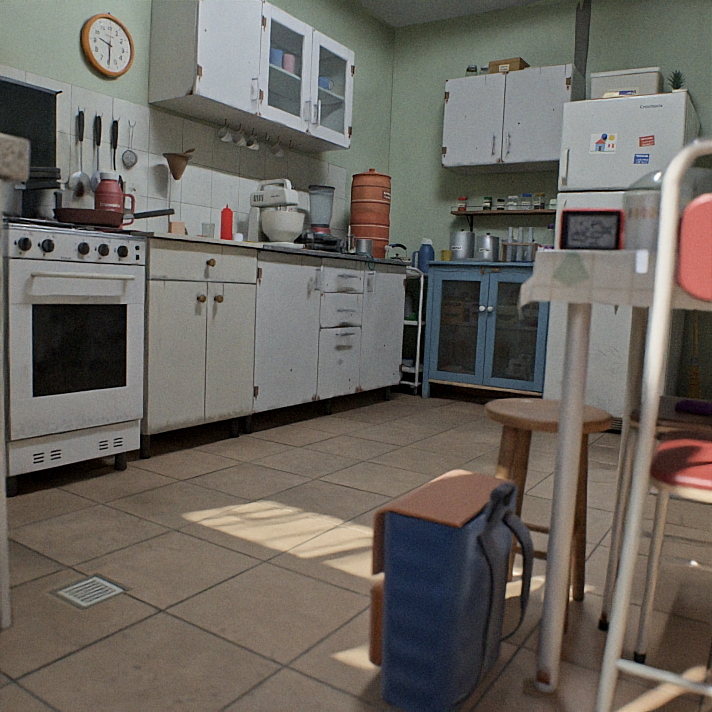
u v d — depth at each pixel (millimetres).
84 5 2594
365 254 3576
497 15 4202
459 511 1040
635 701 1102
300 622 1338
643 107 3127
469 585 1029
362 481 2355
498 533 1130
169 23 2809
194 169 3175
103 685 1085
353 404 3911
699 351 3694
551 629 1105
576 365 1057
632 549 860
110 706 1031
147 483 2207
